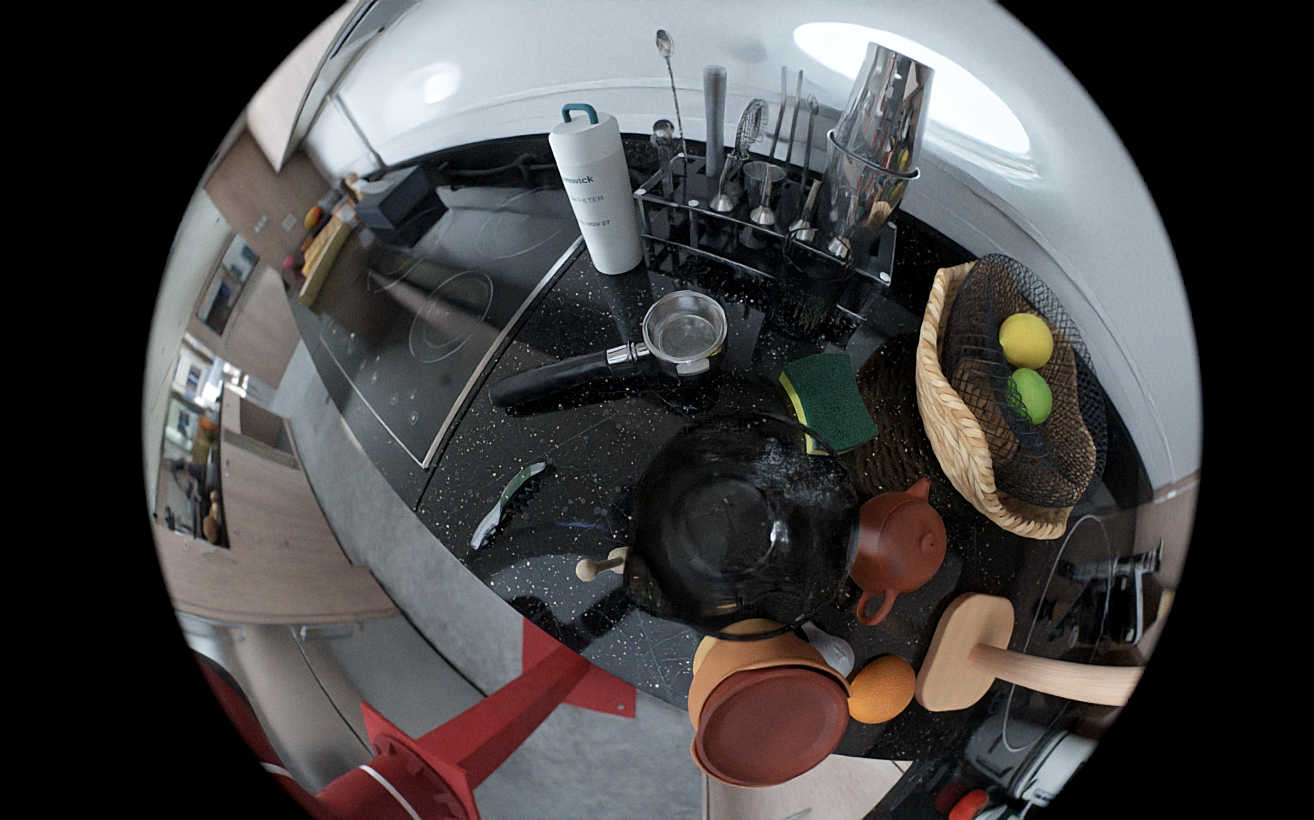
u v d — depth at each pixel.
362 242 0.524
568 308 0.353
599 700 0.935
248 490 0.634
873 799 0.179
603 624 0.252
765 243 0.352
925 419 0.258
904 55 0.081
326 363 0.393
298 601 0.519
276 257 0.664
